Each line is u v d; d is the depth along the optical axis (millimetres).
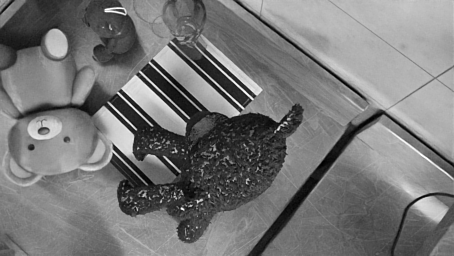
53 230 955
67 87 900
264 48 927
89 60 1022
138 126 990
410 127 838
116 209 962
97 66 1020
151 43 1029
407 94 743
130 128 990
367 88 827
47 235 953
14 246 943
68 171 977
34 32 977
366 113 926
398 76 715
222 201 671
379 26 636
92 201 966
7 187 972
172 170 973
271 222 956
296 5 751
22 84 869
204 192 667
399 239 948
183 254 945
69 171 977
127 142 984
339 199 963
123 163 976
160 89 1005
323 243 947
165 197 909
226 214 959
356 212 958
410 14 568
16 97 880
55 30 810
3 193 969
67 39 826
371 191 966
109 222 958
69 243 950
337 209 960
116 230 954
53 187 971
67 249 948
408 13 569
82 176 975
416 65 654
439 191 919
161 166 974
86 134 894
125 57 1023
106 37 972
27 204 965
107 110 997
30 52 878
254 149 668
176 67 1014
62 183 973
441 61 604
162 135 904
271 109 1000
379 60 714
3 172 977
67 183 973
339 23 704
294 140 987
